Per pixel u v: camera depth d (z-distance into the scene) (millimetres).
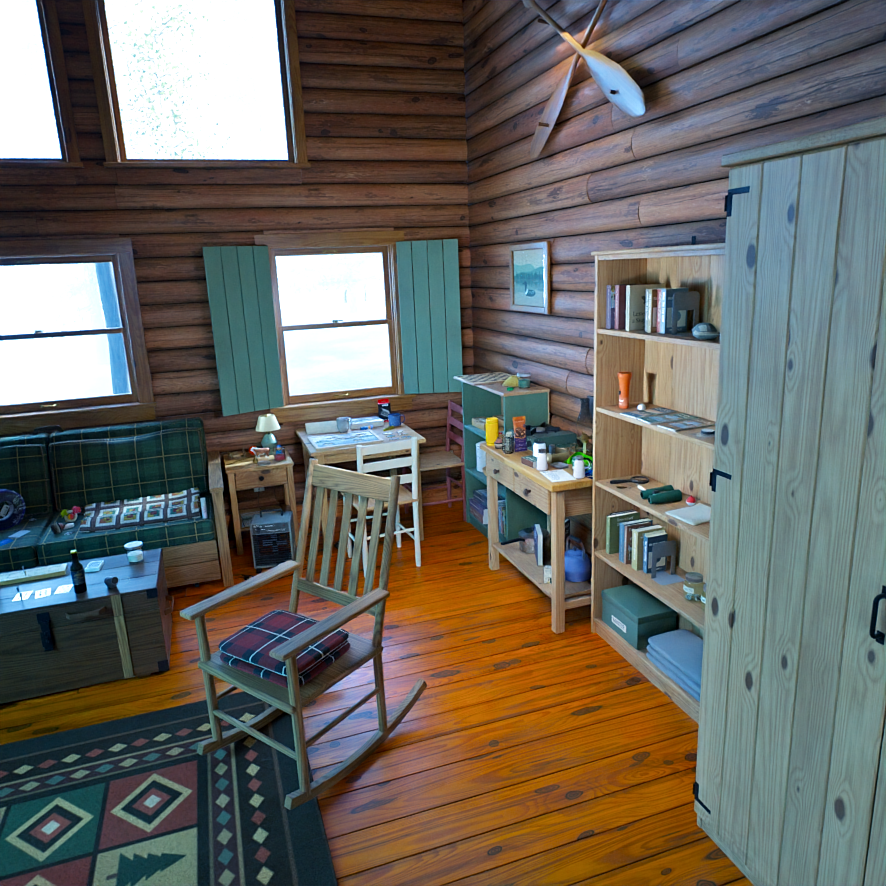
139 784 2590
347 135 4800
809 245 1588
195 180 4544
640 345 3232
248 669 2498
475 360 5433
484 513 4787
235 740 2774
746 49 2534
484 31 4634
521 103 4214
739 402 1858
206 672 2620
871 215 1435
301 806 2449
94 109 4283
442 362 5178
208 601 2607
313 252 4963
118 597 3165
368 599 2585
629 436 3323
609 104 3382
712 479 1994
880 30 2049
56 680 3160
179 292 4655
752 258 1754
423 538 4805
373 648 2660
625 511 3386
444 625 3658
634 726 2803
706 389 2871
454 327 5113
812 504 1669
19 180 4232
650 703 2943
